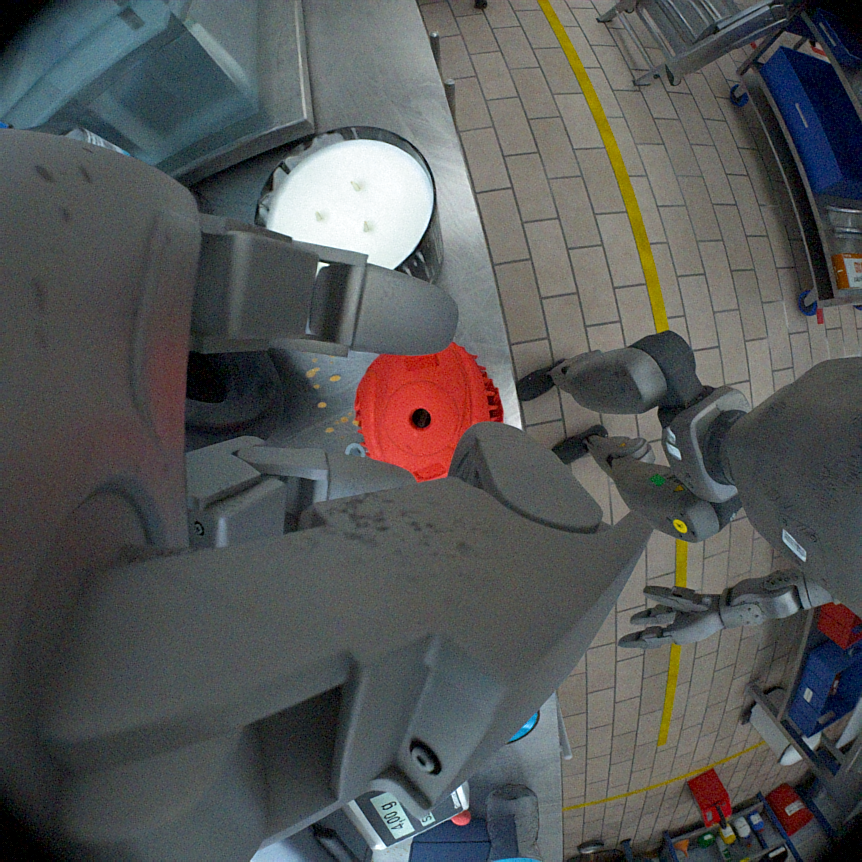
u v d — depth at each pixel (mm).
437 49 339
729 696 1237
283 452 103
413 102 242
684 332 1083
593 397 560
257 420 200
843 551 162
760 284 1031
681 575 1182
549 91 1006
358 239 187
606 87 982
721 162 981
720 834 1215
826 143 623
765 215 990
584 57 968
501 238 1095
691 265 1051
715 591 1180
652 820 1386
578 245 1079
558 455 1141
